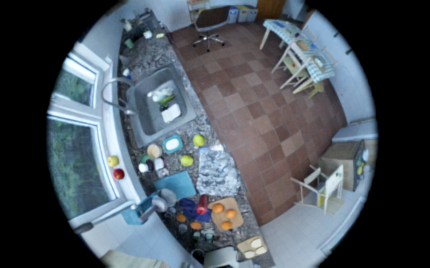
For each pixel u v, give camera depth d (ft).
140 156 2.321
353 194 1.765
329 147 4.823
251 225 2.085
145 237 1.290
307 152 4.952
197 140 2.063
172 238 1.905
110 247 0.549
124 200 1.635
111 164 1.557
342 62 2.903
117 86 2.353
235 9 4.389
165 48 2.548
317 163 4.849
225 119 5.284
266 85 5.334
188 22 5.682
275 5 3.892
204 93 5.426
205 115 2.322
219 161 2.217
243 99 5.322
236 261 1.526
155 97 2.547
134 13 2.645
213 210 2.055
